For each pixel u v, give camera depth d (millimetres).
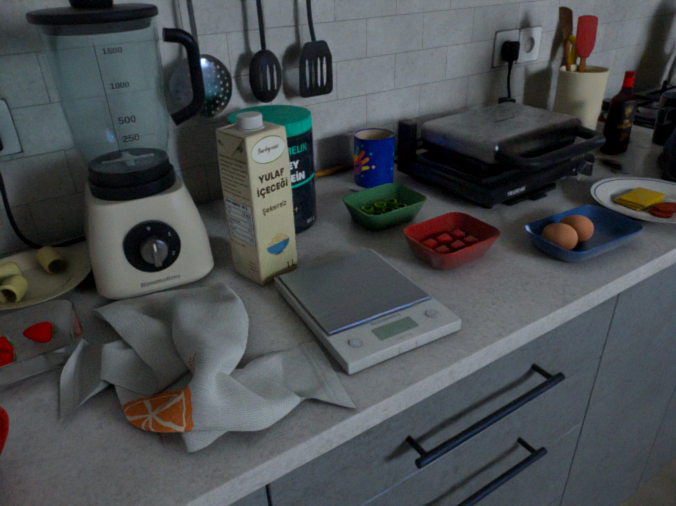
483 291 729
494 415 664
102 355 587
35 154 832
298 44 999
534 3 1290
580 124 1038
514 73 1349
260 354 627
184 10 867
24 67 779
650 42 1621
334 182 1096
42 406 563
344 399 553
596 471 1099
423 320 644
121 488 473
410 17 1111
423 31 1143
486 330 654
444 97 1252
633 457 1205
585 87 1261
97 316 681
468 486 792
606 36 1493
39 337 628
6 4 739
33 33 769
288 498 563
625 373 963
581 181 1061
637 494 1444
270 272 755
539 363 758
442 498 761
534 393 697
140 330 625
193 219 735
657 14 1583
